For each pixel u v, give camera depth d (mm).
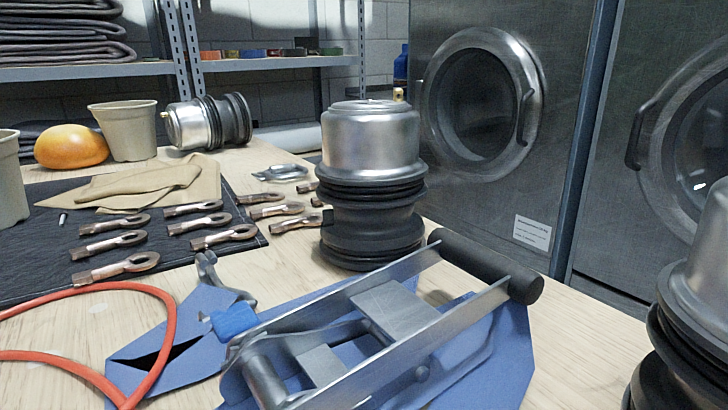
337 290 213
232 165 586
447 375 201
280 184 501
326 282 292
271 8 2080
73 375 213
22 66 1288
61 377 211
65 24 1329
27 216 401
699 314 136
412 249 308
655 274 1164
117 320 255
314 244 348
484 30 1418
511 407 185
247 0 2003
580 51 1200
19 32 1260
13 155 378
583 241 1326
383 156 276
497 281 208
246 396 192
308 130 1935
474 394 193
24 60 1277
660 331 158
